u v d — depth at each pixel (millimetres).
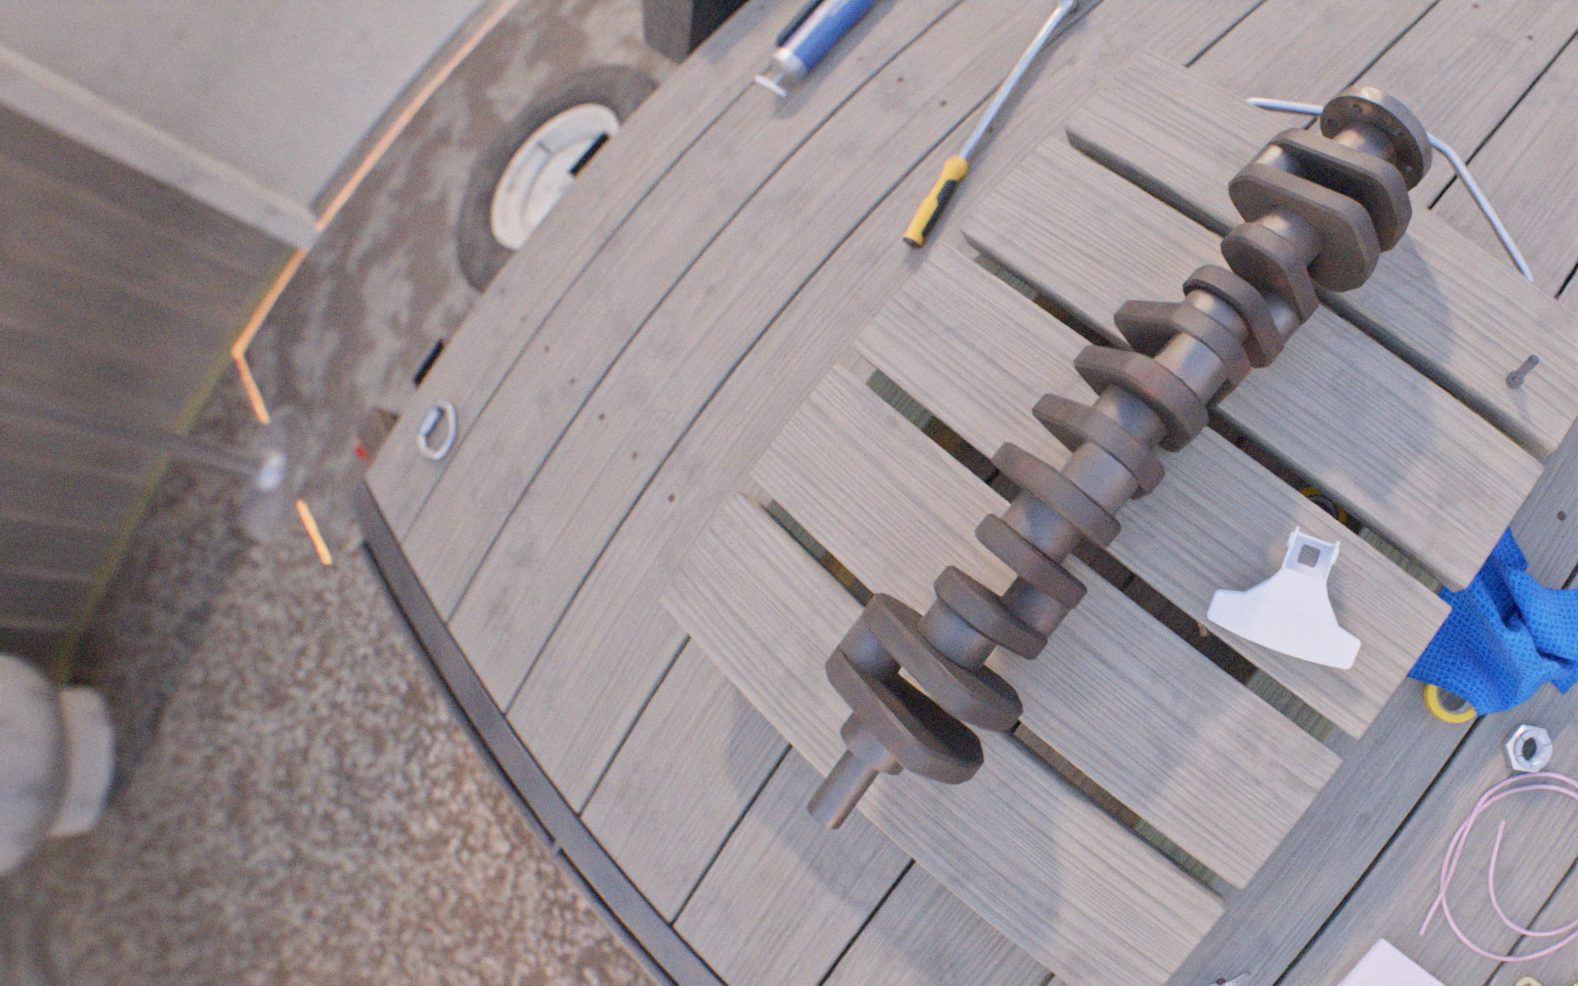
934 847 585
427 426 774
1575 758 723
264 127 1270
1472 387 659
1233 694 610
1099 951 572
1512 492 640
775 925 687
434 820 1202
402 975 1128
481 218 1263
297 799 1192
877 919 691
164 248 1122
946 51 878
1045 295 702
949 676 483
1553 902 697
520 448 780
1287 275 569
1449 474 643
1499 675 731
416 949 1143
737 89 876
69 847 1117
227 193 1201
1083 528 501
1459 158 771
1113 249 679
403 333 1423
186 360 1300
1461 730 730
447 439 769
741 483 771
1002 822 590
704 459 776
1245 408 652
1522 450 648
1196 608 622
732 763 716
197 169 1102
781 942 683
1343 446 647
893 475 641
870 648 517
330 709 1238
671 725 722
